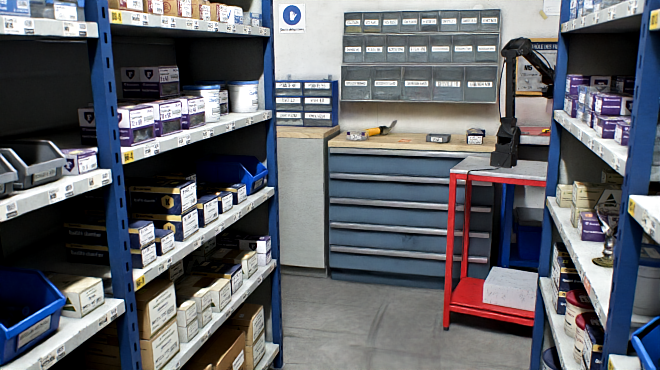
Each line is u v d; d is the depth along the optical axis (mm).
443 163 2951
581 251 1399
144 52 1957
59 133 1520
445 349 2532
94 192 1580
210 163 2047
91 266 1372
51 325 1081
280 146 3176
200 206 1661
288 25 3410
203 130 1585
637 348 906
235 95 2013
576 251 1399
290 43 3436
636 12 952
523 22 3086
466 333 2676
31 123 1468
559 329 1626
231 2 2102
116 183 1202
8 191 950
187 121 1567
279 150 3183
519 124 3215
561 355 1490
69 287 1174
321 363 2424
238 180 2039
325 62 3410
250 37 2115
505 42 3133
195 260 2089
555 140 1898
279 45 3455
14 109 1410
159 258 1425
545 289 1904
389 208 3081
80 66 1641
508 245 2995
